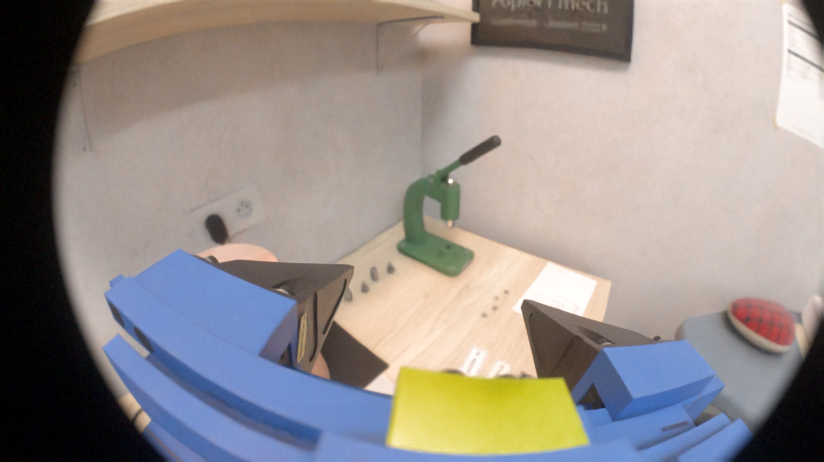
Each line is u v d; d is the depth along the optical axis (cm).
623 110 56.0
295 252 61.0
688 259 55.5
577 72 59.0
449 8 51.9
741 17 30.7
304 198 60.4
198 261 5.5
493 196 84.3
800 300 31.4
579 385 6.6
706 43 38.8
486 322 56.2
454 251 71.8
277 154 52.0
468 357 48.0
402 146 85.4
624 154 59.1
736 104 38.8
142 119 26.4
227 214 43.7
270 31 42.4
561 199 72.4
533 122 69.7
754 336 27.8
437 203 98.0
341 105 62.8
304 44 49.7
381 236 83.9
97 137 19.2
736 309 34.2
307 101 54.8
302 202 60.2
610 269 70.0
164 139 30.9
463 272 70.9
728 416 20.5
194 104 34.4
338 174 67.5
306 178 59.7
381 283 66.1
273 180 52.5
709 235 50.6
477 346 50.5
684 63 43.8
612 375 5.5
